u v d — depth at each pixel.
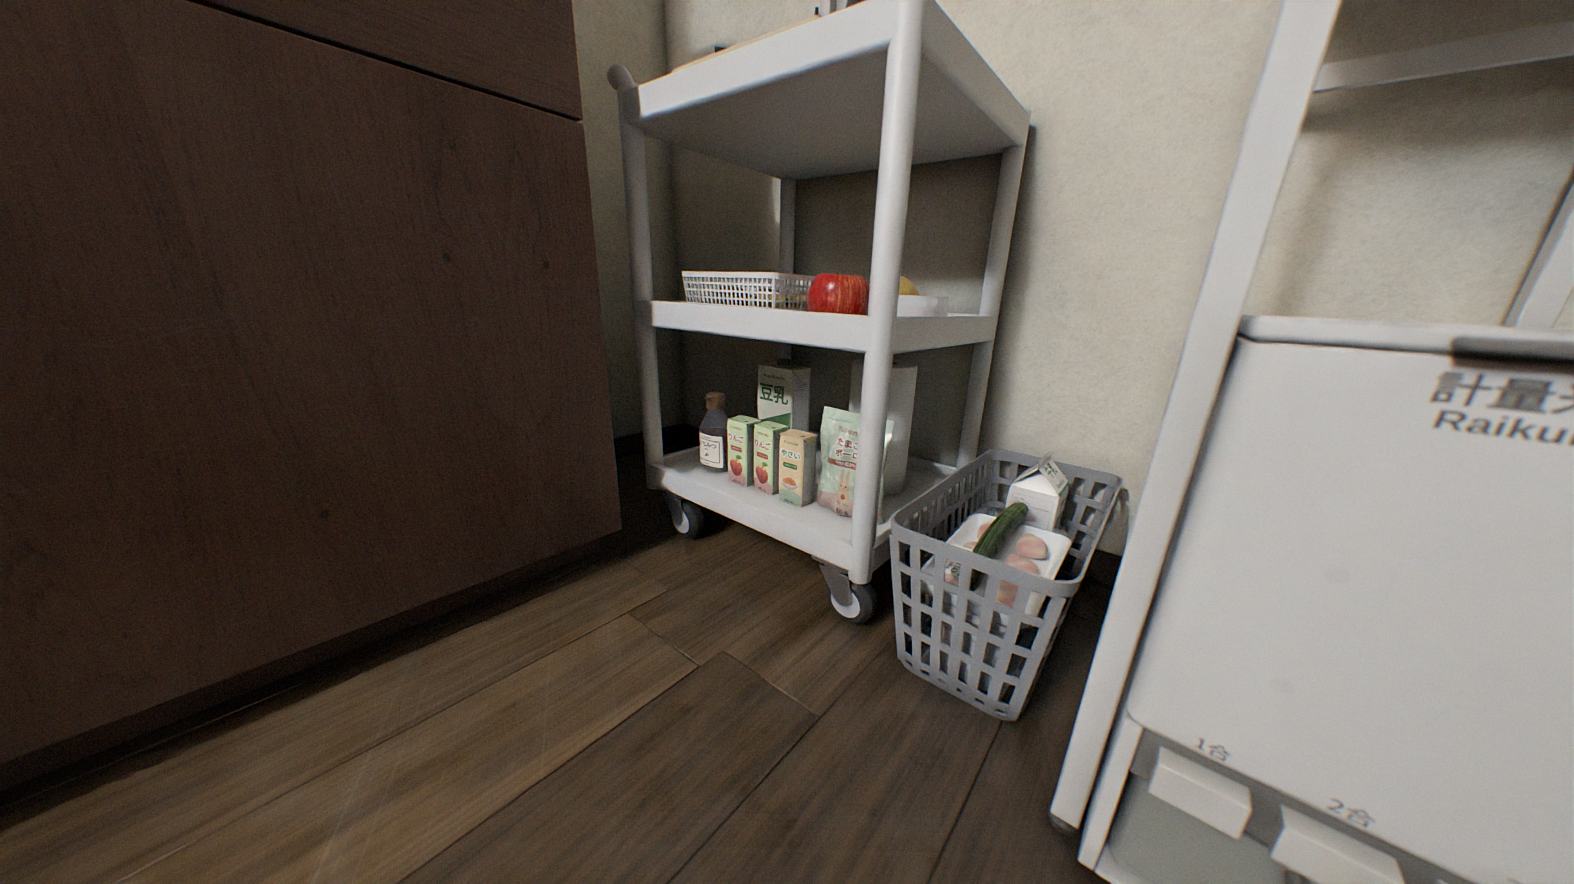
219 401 0.394
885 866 0.365
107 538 0.366
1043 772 0.444
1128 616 0.327
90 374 0.345
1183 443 0.286
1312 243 0.538
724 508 0.699
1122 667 0.337
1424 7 0.459
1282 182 0.238
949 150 0.687
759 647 0.584
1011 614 0.446
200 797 0.391
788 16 0.867
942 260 0.796
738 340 1.134
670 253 1.190
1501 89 0.444
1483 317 0.478
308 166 0.404
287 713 0.468
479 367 0.536
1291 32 0.225
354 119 0.418
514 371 0.565
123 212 0.340
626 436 1.205
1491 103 0.448
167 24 0.337
